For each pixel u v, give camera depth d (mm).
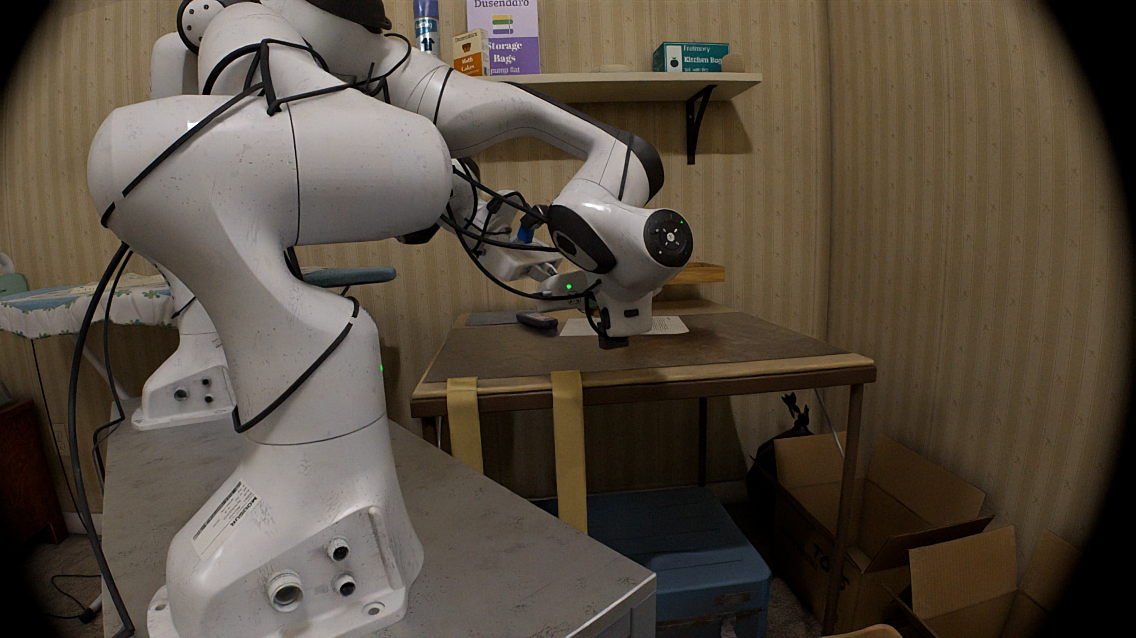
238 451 675
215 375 814
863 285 1439
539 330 1191
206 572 312
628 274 621
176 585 316
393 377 1559
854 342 1496
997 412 992
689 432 1662
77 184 1387
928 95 1121
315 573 346
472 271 1524
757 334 1042
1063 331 827
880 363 1381
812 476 1360
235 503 344
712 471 1692
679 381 798
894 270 1304
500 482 1642
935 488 1120
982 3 912
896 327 1310
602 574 407
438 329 1545
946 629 840
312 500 350
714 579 1051
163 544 451
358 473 373
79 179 1385
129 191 279
